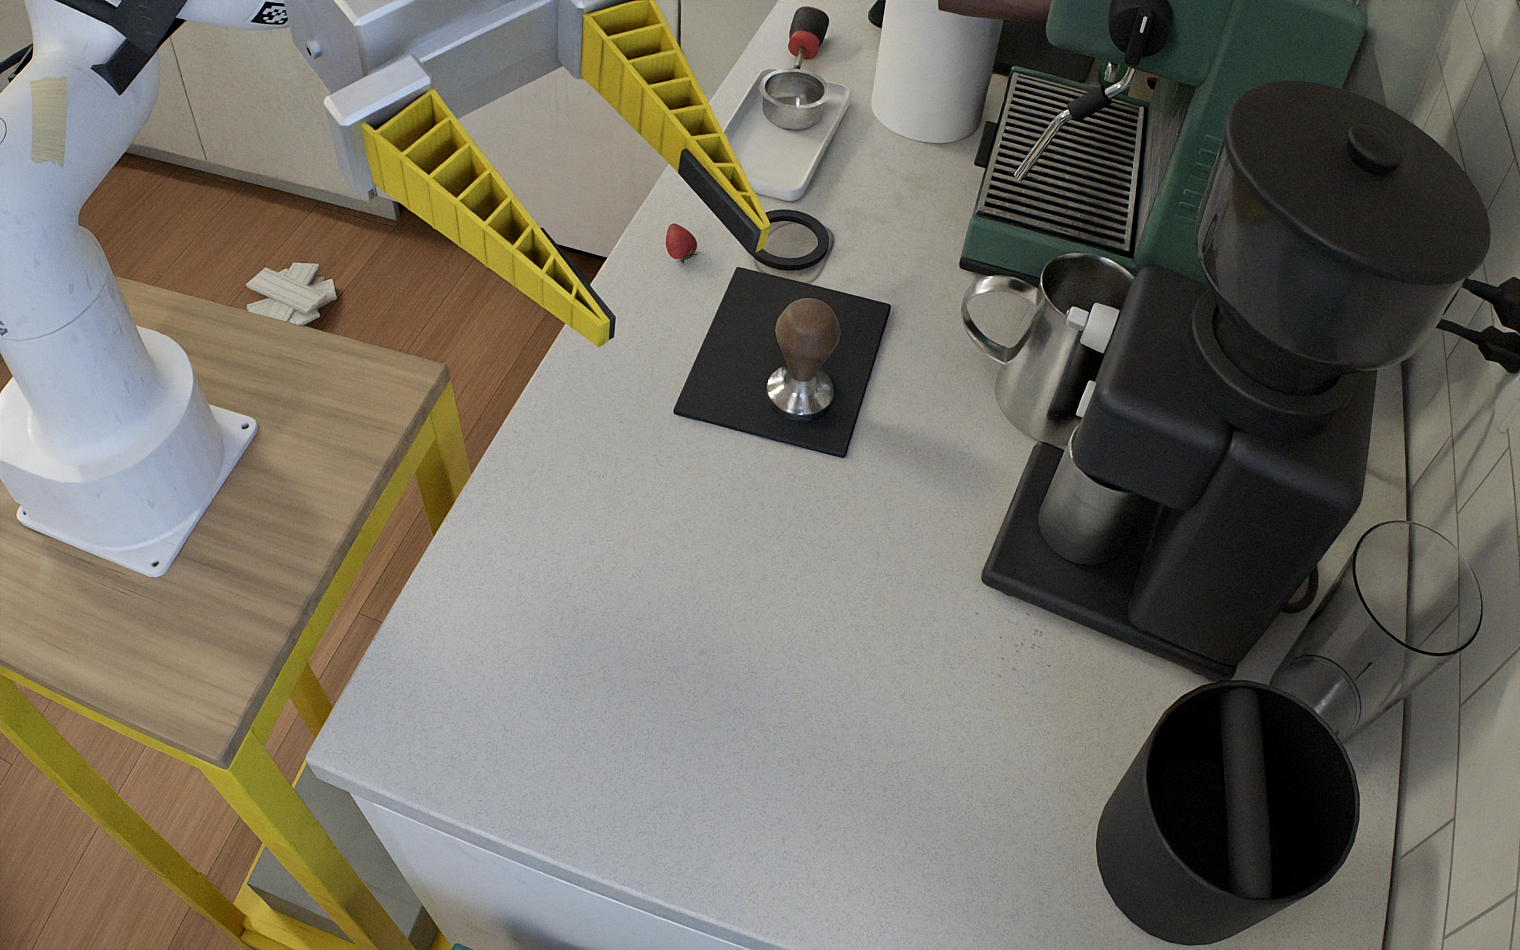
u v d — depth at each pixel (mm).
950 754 665
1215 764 641
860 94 1044
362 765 640
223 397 767
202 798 1522
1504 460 651
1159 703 689
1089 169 908
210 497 712
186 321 808
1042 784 655
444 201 290
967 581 736
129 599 668
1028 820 641
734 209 303
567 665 687
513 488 761
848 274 898
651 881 611
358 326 2069
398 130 296
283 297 2033
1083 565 721
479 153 293
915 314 876
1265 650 714
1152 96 954
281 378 779
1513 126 730
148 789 1521
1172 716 588
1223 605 637
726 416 800
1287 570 594
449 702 668
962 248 924
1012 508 747
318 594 689
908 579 735
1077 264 774
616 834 626
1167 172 776
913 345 857
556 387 815
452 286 2139
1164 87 884
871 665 697
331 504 719
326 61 325
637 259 896
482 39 312
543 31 327
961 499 775
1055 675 699
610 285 878
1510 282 623
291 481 728
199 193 2280
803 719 674
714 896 608
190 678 640
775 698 681
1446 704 639
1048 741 672
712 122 309
